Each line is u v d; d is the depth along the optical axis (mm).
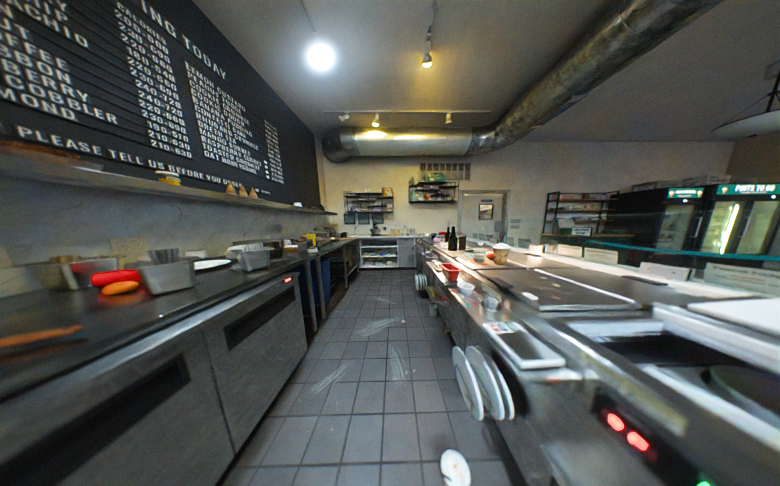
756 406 342
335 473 582
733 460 192
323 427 714
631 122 2553
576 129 2731
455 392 855
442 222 3352
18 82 588
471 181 3218
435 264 1273
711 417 220
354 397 835
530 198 3296
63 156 559
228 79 1351
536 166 3189
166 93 971
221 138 1282
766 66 1641
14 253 572
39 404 256
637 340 559
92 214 722
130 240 821
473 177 3205
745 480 185
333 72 1657
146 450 369
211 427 499
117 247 782
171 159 993
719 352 498
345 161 3113
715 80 1800
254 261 828
